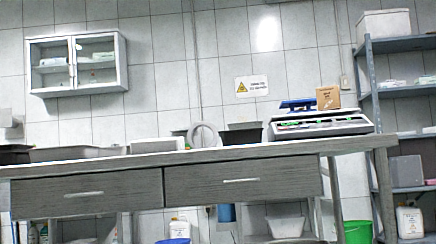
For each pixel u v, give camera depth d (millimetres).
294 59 3994
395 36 3585
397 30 3590
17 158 1442
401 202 3570
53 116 4052
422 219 3493
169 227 3729
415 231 3471
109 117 4022
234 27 4063
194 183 1330
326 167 3859
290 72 3981
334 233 3786
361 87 3929
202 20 4088
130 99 4032
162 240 3542
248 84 3984
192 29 4083
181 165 1341
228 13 4082
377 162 1312
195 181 1331
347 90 3932
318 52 3990
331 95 1558
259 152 1301
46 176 1374
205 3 4107
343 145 1290
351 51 3974
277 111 3944
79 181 1350
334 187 1996
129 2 4148
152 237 3867
